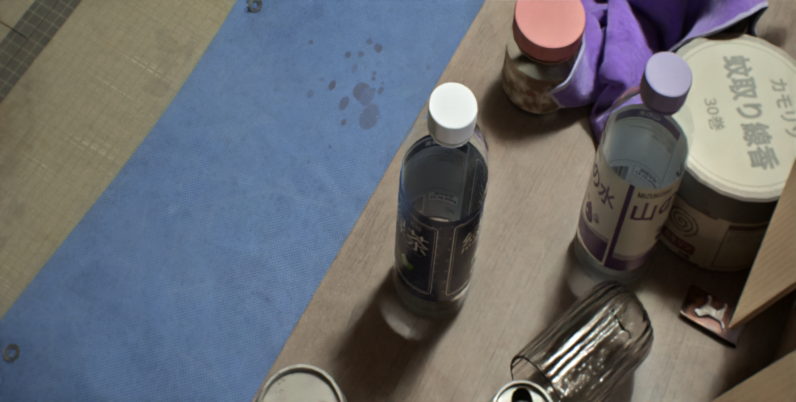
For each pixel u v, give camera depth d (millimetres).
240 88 1778
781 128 975
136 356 1576
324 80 1790
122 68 1790
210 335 1594
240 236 1662
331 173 1717
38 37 1809
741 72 999
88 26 1822
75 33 1816
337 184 1709
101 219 1668
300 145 1735
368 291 1003
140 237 1657
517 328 993
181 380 1564
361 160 1730
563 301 1007
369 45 1823
